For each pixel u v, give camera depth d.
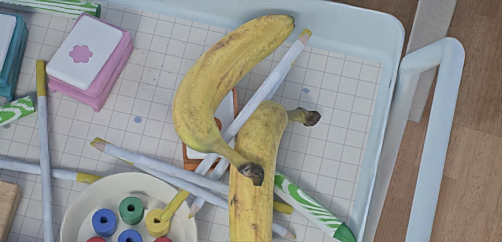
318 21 1.202
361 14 1.171
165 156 1.190
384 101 1.208
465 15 2.039
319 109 1.207
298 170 1.185
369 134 1.198
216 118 1.150
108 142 1.090
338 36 1.220
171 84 1.217
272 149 1.112
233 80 1.150
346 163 1.188
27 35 1.230
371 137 1.197
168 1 1.237
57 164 1.187
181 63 1.224
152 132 1.199
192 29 1.237
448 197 1.928
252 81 1.218
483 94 1.989
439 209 1.922
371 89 1.214
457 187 1.934
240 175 1.101
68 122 1.203
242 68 1.154
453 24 2.033
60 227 1.165
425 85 1.849
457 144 1.959
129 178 1.155
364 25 1.188
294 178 1.182
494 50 2.016
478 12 2.041
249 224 1.101
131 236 1.141
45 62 1.225
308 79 1.218
